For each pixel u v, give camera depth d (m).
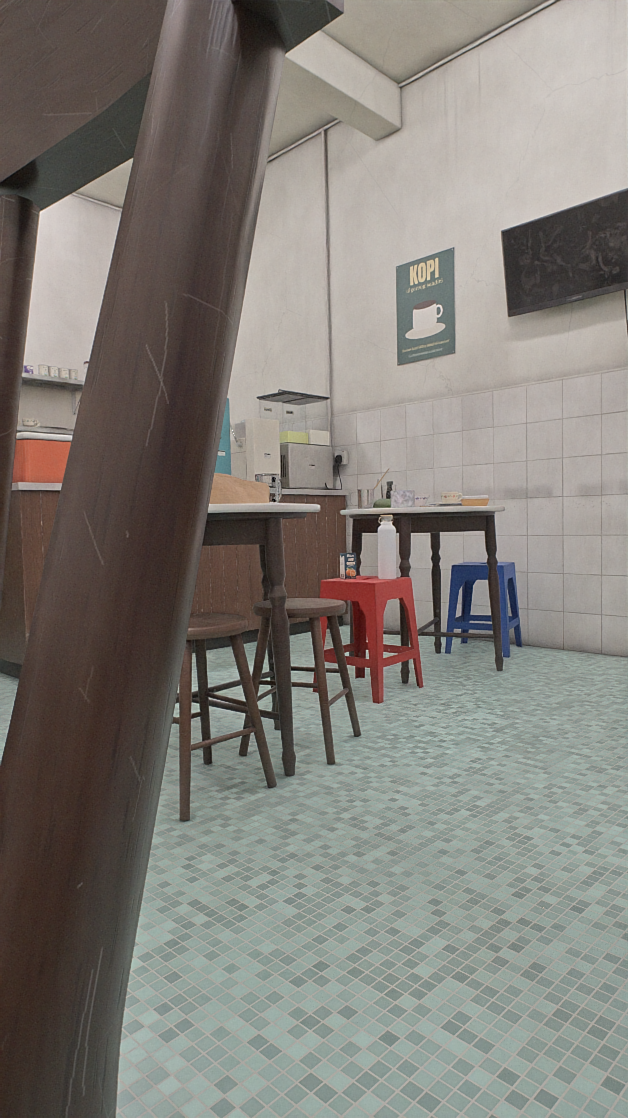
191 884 1.374
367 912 1.262
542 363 3.705
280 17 0.142
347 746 2.193
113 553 0.123
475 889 1.332
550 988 1.048
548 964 1.104
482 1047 0.934
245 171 0.139
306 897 1.317
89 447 0.127
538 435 3.735
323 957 1.135
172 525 0.128
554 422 3.670
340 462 4.668
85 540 0.123
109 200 5.647
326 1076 0.891
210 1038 0.962
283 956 1.140
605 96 3.412
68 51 0.181
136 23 0.161
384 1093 0.863
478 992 1.043
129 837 0.122
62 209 5.455
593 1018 0.984
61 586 0.124
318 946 1.164
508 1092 0.860
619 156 3.381
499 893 1.316
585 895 1.303
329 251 4.707
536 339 3.722
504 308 3.841
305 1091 0.869
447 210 4.058
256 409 5.300
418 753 2.113
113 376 0.128
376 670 2.706
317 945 1.167
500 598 3.548
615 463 3.463
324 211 4.683
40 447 3.235
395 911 1.263
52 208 5.398
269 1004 1.027
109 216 5.739
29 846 0.116
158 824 1.653
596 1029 0.963
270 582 1.936
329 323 4.741
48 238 5.380
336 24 3.703
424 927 1.212
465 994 1.039
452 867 1.418
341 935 1.194
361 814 1.684
